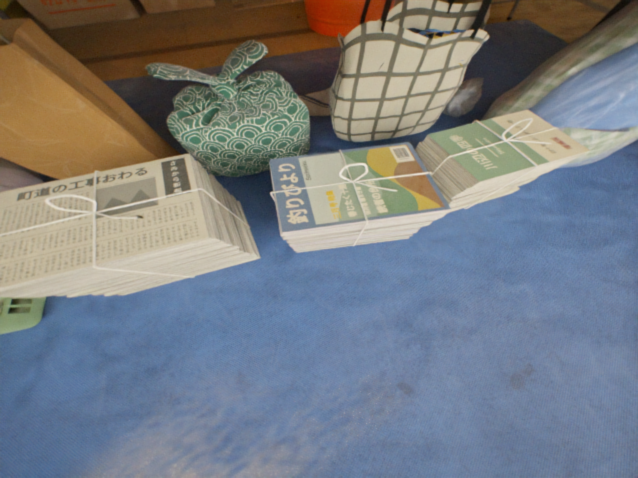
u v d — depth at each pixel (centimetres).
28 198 29.7
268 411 33.3
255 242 46.7
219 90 38.2
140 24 98.5
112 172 31.4
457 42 37.7
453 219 47.8
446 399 33.5
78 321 40.3
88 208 28.6
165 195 29.2
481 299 40.0
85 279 28.4
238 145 43.1
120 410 34.0
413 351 36.5
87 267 25.0
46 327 40.0
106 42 91.4
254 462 30.8
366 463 30.5
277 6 103.3
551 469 29.7
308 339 37.8
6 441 32.6
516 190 46.7
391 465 30.4
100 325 39.9
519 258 43.3
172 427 32.8
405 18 39.9
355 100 45.5
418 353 36.4
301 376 35.3
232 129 39.8
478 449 30.9
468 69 74.3
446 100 50.2
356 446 31.3
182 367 36.4
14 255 25.8
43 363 37.3
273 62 79.9
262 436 32.0
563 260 42.9
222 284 42.6
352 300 40.7
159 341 38.4
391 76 41.0
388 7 30.5
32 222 27.9
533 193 50.4
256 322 39.2
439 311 39.3
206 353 37.2
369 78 41.1
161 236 26.4
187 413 33.5
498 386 34.0
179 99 43.3
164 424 33.0
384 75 40.9
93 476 30.6
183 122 38.4
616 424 31.6
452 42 37.4
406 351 36.5
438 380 34.6
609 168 53.2
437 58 39.4
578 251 43.7
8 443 32.5
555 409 32.5
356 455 30.9
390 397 33.8
